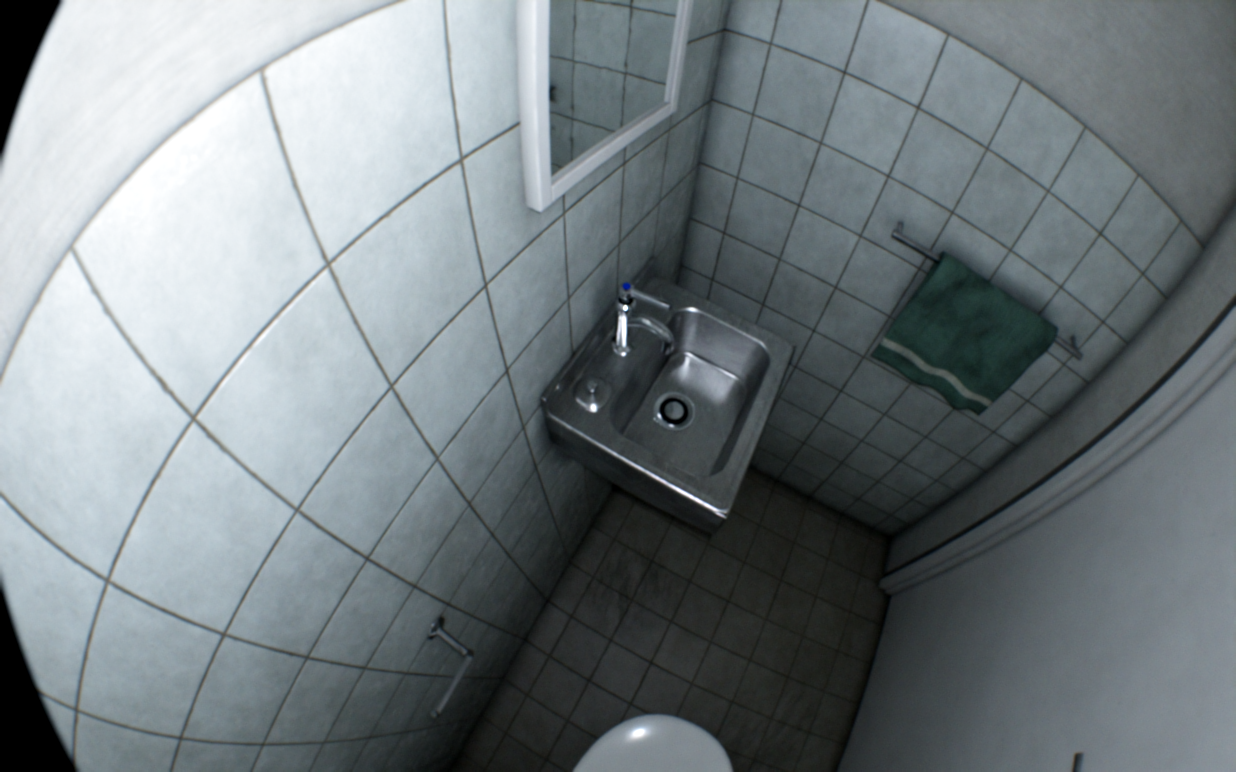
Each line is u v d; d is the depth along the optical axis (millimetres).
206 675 162
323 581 330
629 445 742
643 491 781
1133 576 489
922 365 937
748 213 992
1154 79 354
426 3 214
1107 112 458
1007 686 683
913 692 1015
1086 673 487
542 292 581
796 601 1454
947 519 1273
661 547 1500
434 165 310
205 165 123
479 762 970
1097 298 676
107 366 84
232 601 206
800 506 1667
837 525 1642
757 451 1635
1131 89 399
